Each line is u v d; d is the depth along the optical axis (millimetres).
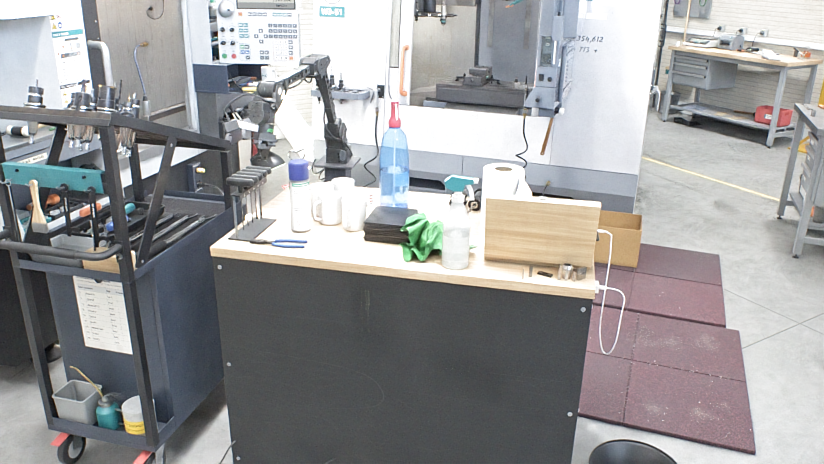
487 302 1944
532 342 1957
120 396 2423
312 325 2103
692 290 3857
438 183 4968
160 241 2291
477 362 2020
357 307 2045
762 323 3546
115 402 2387
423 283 1968
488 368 2019
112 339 2335
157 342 2289
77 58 2971
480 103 5014
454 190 1901
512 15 5423
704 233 4753
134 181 2716
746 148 7074
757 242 4612
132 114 2191
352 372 2132
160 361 2316
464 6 5734
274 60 3748
